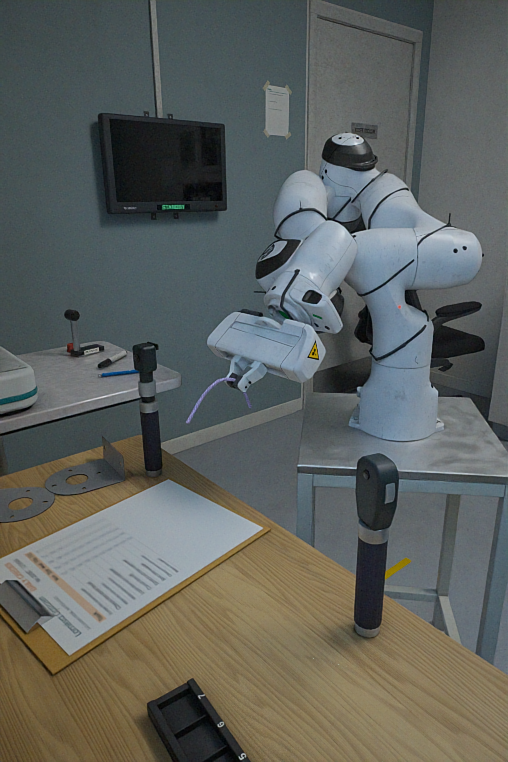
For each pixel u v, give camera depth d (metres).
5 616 0.600
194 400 2.652
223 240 2.534
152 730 0.472
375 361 1.026
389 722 0.476
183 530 0.749
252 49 2.388
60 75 1.919
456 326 3.386
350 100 2.840
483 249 3.145
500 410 2.660
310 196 1.060
